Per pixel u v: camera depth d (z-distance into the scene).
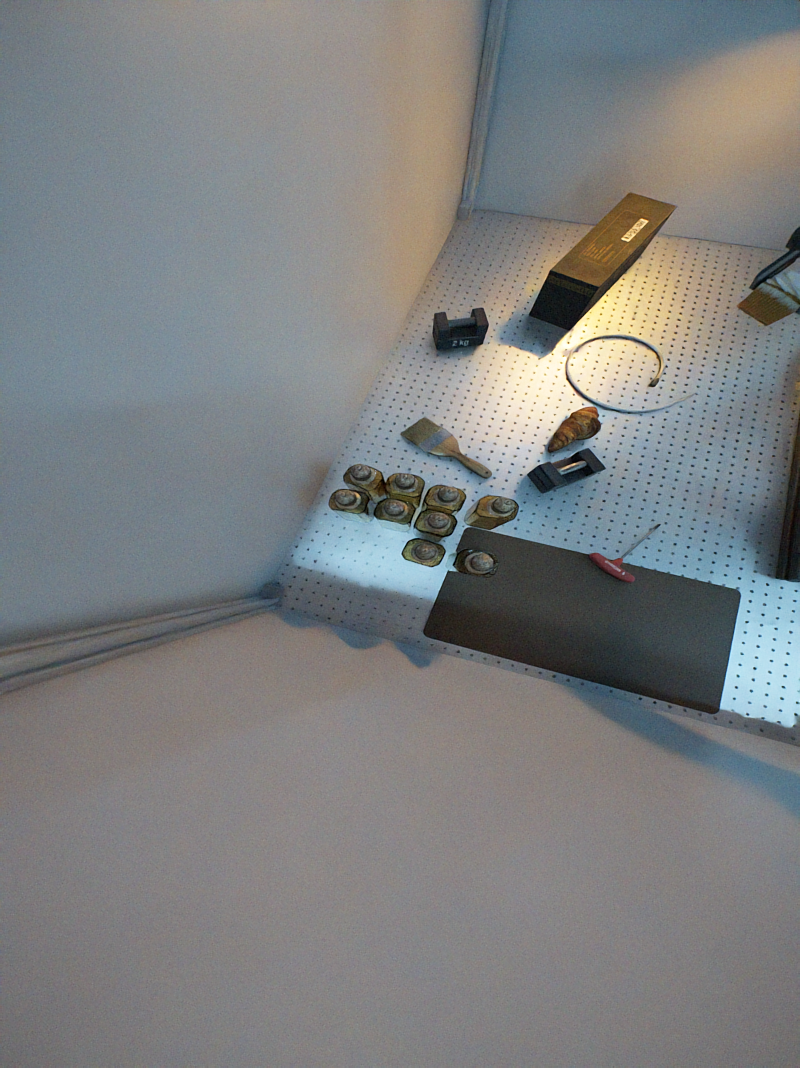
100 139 0.142
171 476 0.251
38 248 0.137
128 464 0.214
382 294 0.496
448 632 0.499
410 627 0.517
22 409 0.153
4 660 0.169
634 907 0.134
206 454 0.277
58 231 0.141
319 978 0.089
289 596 0.524
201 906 0.099
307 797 0.151
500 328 0.641
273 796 0.147
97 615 0.237
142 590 0.269
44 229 0.137
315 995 0.085
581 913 0.126
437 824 0.154
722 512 0.536
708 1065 0.090
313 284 0.325
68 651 0.198
